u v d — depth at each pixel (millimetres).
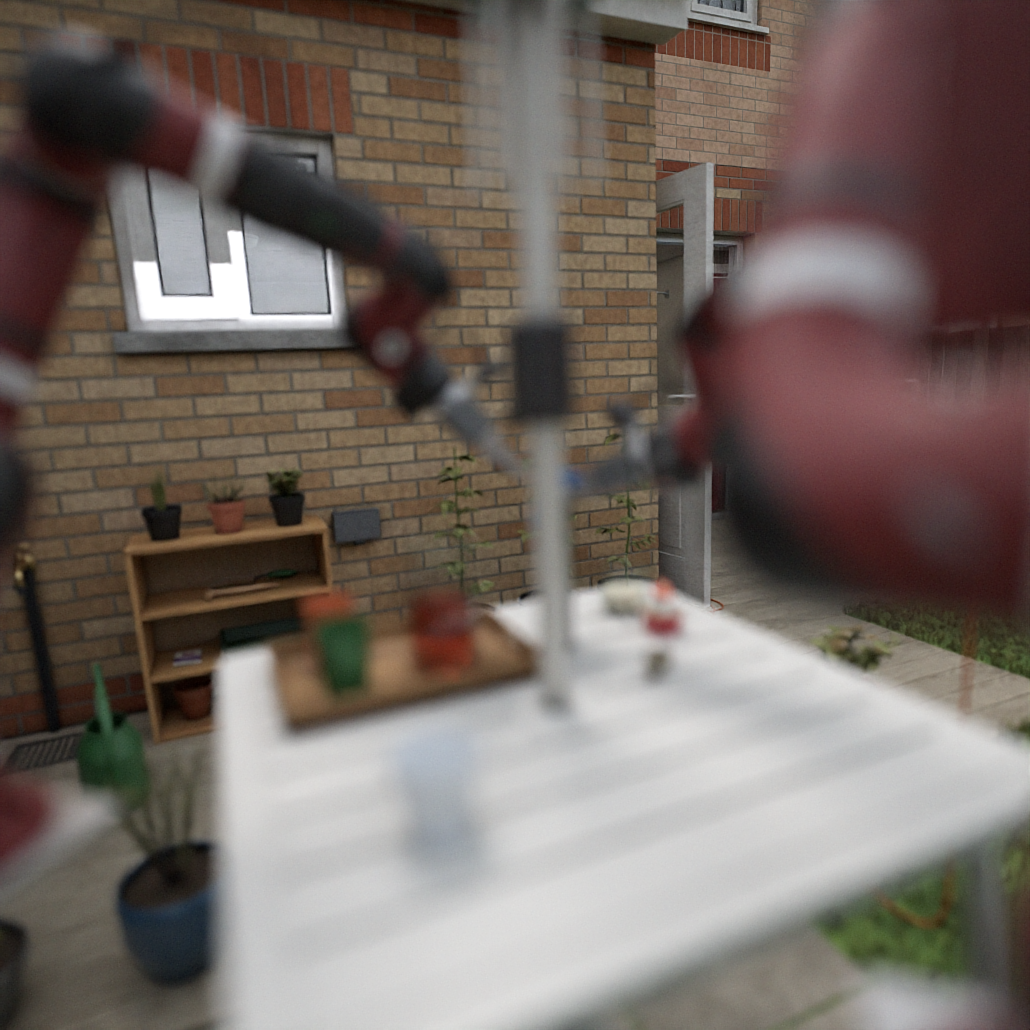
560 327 787
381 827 663
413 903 564
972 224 302
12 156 756
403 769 658
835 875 572
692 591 3419
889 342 402
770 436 385
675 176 3143
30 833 630
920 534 334
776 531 377
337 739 833
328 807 699
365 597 2822
